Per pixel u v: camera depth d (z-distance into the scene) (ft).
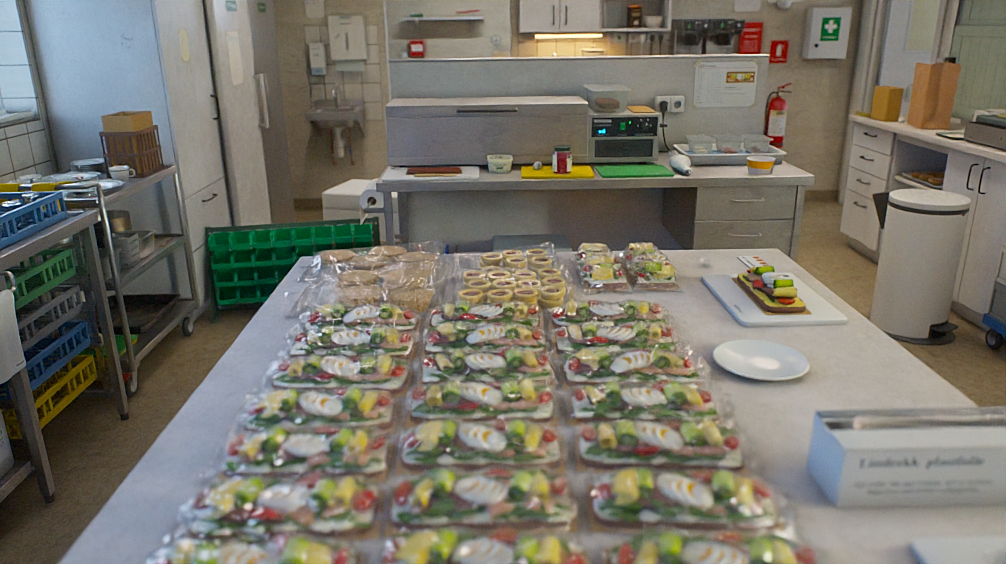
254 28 15.574
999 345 11.536
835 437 3.138
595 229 12.433
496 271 5.814
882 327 12.285
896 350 4.618
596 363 4.260
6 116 10.894
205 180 13.266
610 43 18.967
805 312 5.115
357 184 16.876
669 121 11.883
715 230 10.318
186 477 3.421
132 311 12.199
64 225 8.488
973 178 12.283
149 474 3.448
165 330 11.397
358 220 13.713
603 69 11.608
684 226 10.811
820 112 20.337
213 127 13.695
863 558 2.853
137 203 12.355
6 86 11.532
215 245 13.300
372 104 20.060
